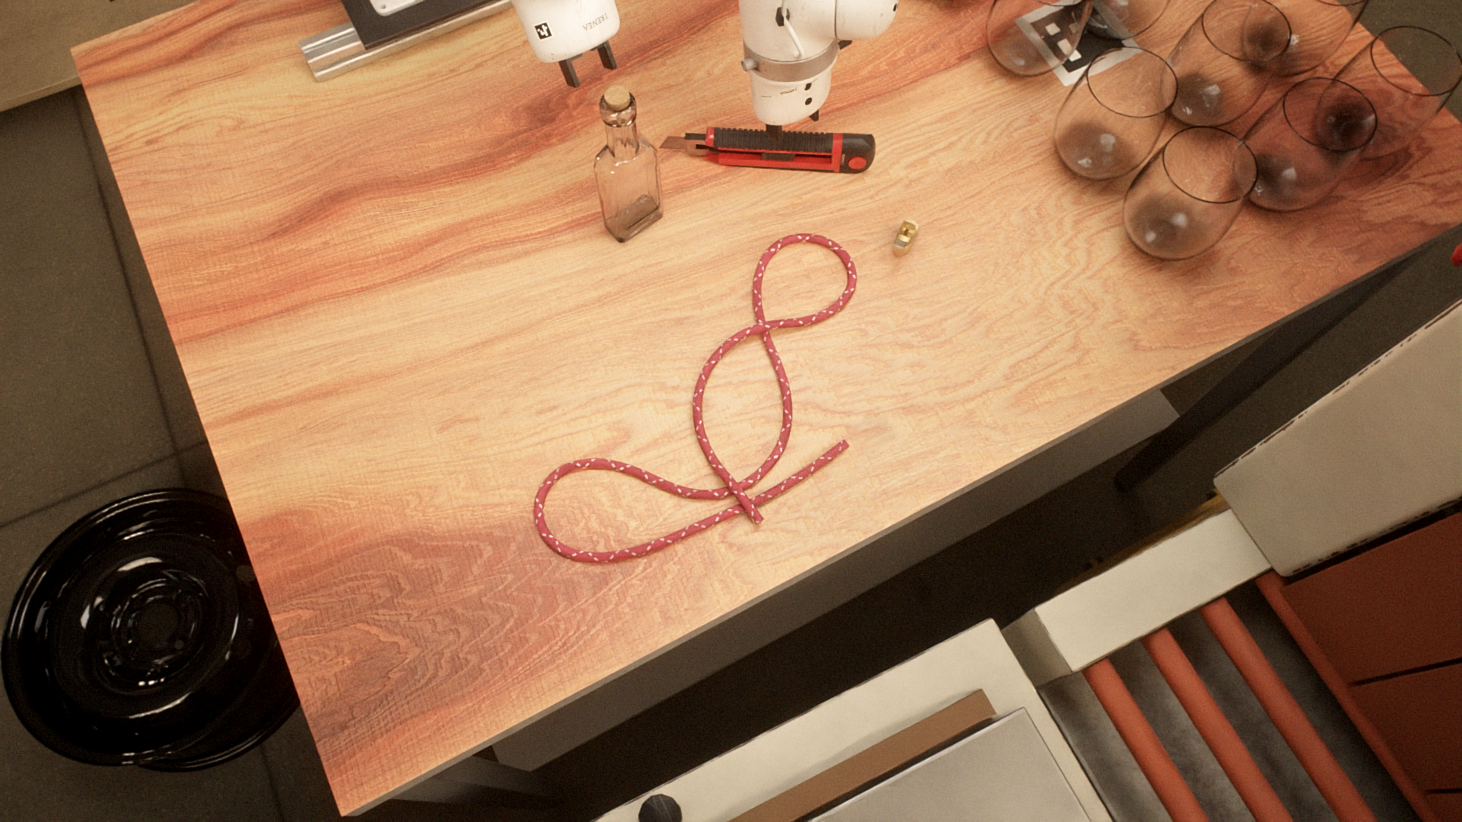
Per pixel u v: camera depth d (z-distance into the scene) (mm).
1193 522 1470
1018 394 830
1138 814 851
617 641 754
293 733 1568
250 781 1541
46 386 1804
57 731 1416
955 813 774
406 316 863
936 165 920
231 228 899
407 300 869
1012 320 857
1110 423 1513
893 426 820
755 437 817
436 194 912
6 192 1968
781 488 792
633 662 751
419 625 759
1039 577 1655
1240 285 869
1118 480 1700
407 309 866
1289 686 891
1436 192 905
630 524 789
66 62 1815
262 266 883
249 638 1468
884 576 1425
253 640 1472
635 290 871
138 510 1550
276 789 1536
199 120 946
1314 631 806
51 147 2010
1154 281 871
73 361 1823
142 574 1510
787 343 850
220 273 881
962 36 979
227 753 1544
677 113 945
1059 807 775
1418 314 1840
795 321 844
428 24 947
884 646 1613
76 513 1710
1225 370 1799
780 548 781
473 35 984
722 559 778
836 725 811
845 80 959
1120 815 851
